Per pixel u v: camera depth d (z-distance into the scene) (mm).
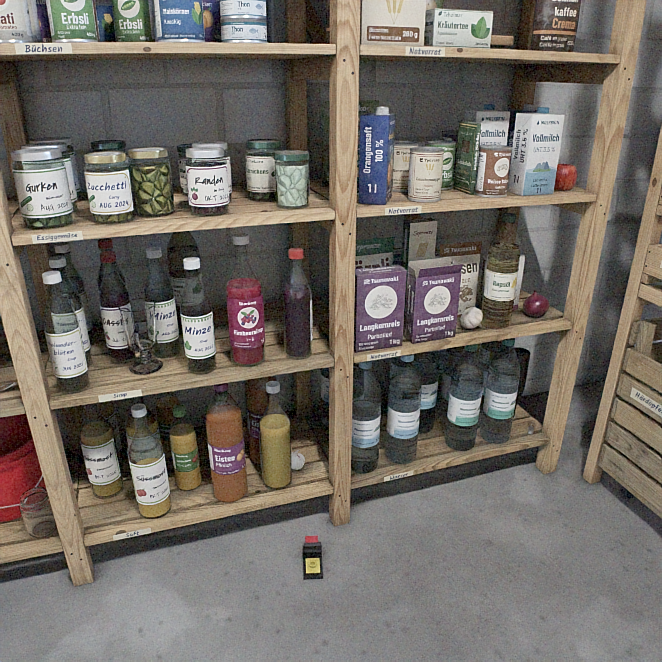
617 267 2017
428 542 1451
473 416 1541
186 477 1413
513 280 1400
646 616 1238
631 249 2006
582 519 1523
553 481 1669
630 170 1866
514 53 1145
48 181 988
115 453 1382
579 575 1348
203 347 1201
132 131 1341
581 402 2075
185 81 1335
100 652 1157
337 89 1058
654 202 1318
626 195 1902
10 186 1301
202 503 1396
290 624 1228
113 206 1031
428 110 1559
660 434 1391
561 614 1248
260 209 1166
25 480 1309
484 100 1600
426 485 1655
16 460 1267
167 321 1264
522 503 1583
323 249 1622
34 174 974
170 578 1339
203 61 1330
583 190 1396
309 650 1171
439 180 1230
